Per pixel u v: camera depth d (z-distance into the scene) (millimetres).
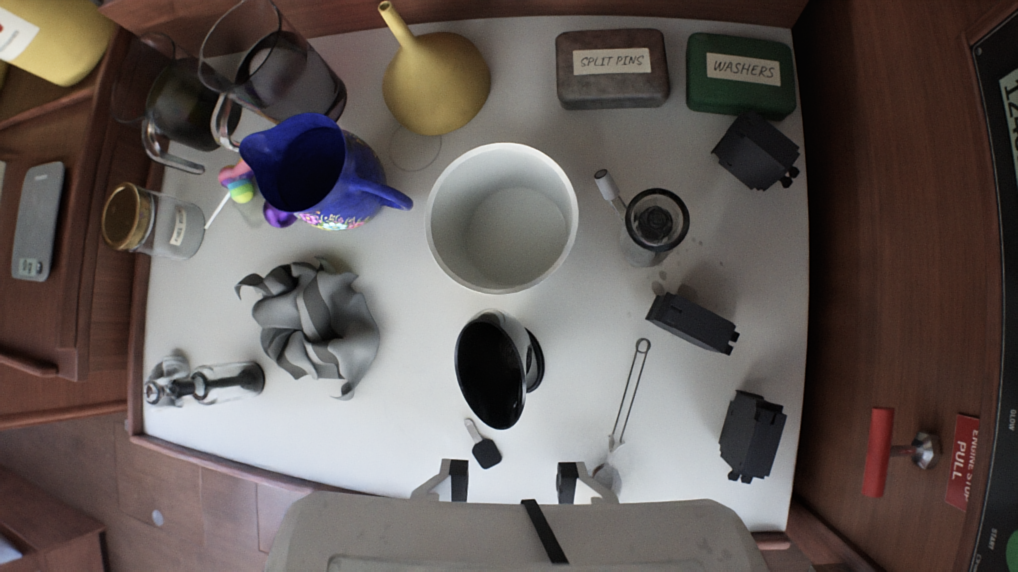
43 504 1529
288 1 447
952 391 233
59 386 910
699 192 442
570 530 177
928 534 230
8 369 766
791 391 413
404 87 437
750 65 410
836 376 398
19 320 488
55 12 391
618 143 458
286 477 484
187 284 533
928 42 247
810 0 432
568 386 449
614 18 469
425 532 172
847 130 385
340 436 482
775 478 409
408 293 481
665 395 433
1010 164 157
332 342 446
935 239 261
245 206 525
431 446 466
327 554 154
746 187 435
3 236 512
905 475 270
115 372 1099
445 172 390
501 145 384
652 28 461
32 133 516
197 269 531
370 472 474
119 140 499
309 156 453
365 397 481
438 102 446
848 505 340
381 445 474
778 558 1153
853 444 351
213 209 534
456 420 463
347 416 483
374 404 479
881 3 298
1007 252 162
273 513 1414
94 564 1446
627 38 432
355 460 478
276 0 443
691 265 438
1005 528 140
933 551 220
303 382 494
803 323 416
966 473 206
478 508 189
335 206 400
